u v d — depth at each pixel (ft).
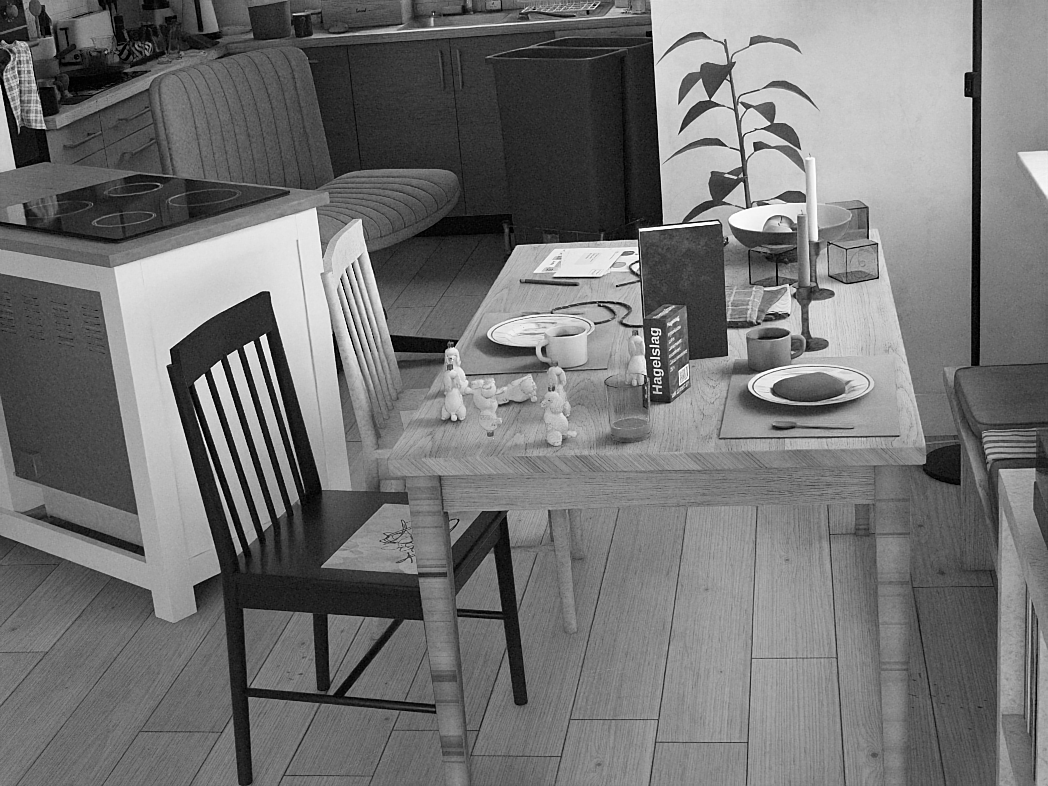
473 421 9.209
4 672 12.202
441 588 9.055
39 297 12.787
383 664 11.823
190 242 12.216
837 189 14.548
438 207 18.439
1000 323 14.728
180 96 17.459
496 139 23.444
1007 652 7.943
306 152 19.308
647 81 20.936
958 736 10.287
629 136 21.015
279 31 23.512
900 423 8.626
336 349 18.796
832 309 10.660
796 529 13.425
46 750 11.069
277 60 18.957
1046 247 14.446
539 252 12.737
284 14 23.498
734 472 8.626
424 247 23.721
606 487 8.762
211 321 10.064
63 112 18.244
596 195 20.509
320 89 23.581
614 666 11.509
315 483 10.981
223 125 18.132
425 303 20.871
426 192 18.439
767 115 14.125
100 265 11.789
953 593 12.123
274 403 10.676
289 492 13.488
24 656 12.423
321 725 11.077
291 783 10.421
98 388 12.626
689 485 8.688
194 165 17.649
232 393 10.235
